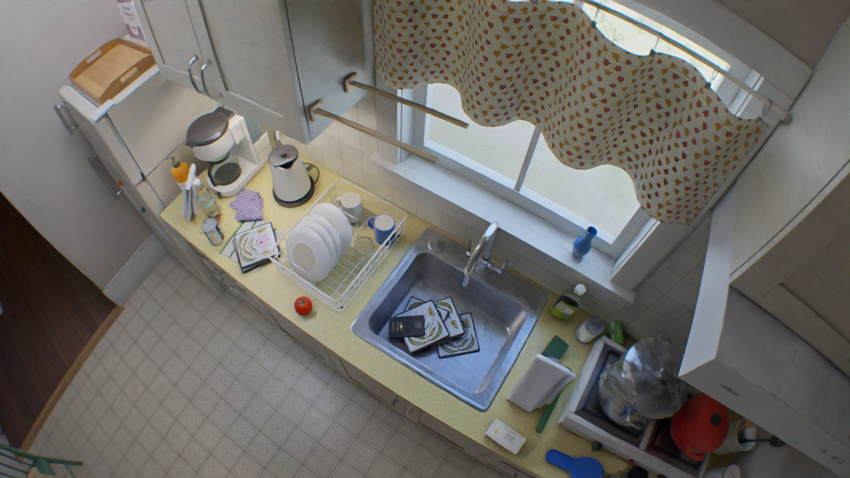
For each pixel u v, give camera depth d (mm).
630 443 1125
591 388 1219
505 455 1193
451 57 973
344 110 1106
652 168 820
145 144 1364
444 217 1528
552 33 761
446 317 1557
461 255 1547
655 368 1008
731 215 694
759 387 496
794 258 455
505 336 1586
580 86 756
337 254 1394
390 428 2061
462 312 1630
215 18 823
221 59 953
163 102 1341
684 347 1257
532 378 1176
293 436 2001
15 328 2078
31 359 1988
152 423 1936
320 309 1414
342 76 1008
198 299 2356
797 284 485
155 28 1006
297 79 867
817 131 410
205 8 809
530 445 1210
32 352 2015
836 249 392
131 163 1343
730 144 622
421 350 1544
